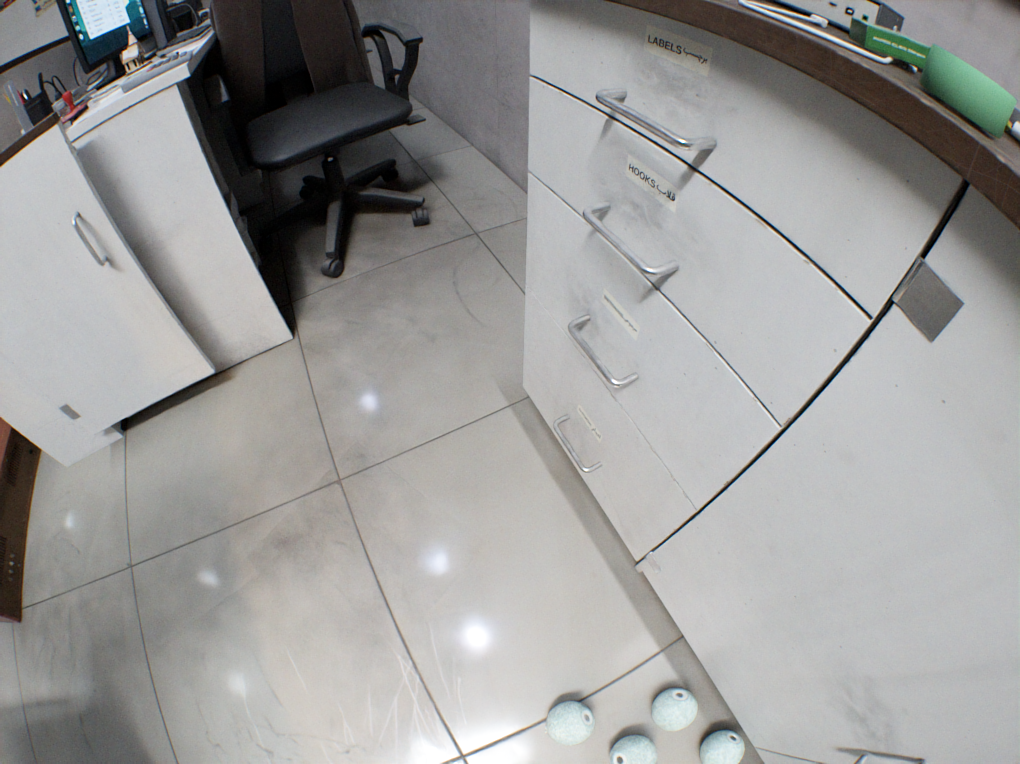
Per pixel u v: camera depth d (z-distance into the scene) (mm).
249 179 1439
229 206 1002
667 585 619
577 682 650
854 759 265
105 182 556
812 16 219
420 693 641
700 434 417
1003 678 113
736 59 205
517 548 800
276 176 1672
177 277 795
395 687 645
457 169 1591
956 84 99
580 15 301
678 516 517
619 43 284
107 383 770
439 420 964
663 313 402
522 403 985
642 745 522
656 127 262
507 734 597
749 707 476
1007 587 125
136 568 732
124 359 762
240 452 916
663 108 284
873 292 194
